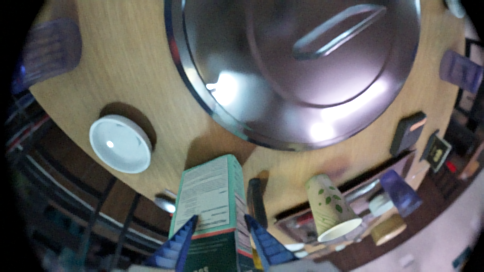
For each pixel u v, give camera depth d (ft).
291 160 0.837
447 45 0.484
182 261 0.265
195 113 0.602
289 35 0.441
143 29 0.390
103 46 0.382
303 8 0.391
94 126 0.467
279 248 0.328
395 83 0.581
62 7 0.234
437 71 0.594
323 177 0.929
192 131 0.649
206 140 0.686
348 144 0.833
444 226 3.851
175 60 0.458
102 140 0.562
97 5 0.292
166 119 0.597
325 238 0.791
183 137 0.660
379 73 0.544
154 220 3.471
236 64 0.476
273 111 0.596
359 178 1.095
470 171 3.268
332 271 0.177
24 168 0.746
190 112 0.597
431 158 1.062
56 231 0.885
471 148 2.939
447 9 0.346
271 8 0.387
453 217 3.726
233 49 0.447
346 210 0.707
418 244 4.282
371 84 0.572
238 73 0.494
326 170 0.945
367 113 0.666
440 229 3.924
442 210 4.347
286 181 0.946
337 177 1.020
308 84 0.550
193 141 0.680
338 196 0.793
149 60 0.455
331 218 0.702
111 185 1.800
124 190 3.110
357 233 2.260
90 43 0.359
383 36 0.449
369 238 5.961
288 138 0.689
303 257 2.632
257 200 0.777
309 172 0.927
